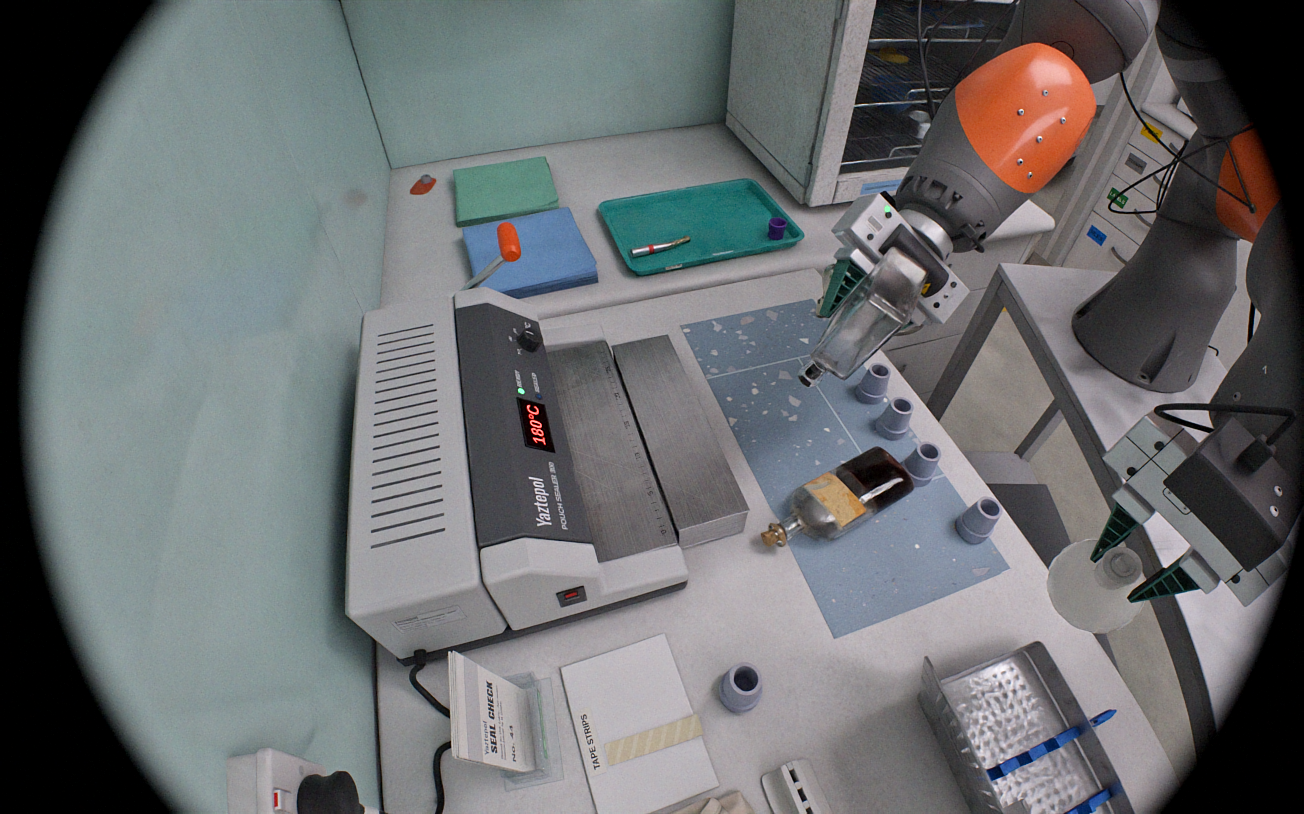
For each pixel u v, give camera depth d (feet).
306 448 1.687
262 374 1.494
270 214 1.738
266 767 0.912
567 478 1.841
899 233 1.614
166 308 1.088
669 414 2.298
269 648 1.199
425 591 1.454
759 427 2.454
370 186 3.283
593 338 2.577
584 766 1.588
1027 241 3.865
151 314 1.030
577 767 1.591
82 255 0.825
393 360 2.022
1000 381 6.653
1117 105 5.987
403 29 3.413
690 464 2.134
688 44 4.055
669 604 1.933
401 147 3.967
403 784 1.536
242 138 1.593
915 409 2.534
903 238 1.618
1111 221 6.657
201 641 0.964
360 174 3.081
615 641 1.846
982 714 1.673
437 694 1.717
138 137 1.031
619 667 1.779
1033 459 5.878
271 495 1.399
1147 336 2.721
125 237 0.968
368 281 2.844
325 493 1.754
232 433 1.273
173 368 1.080
